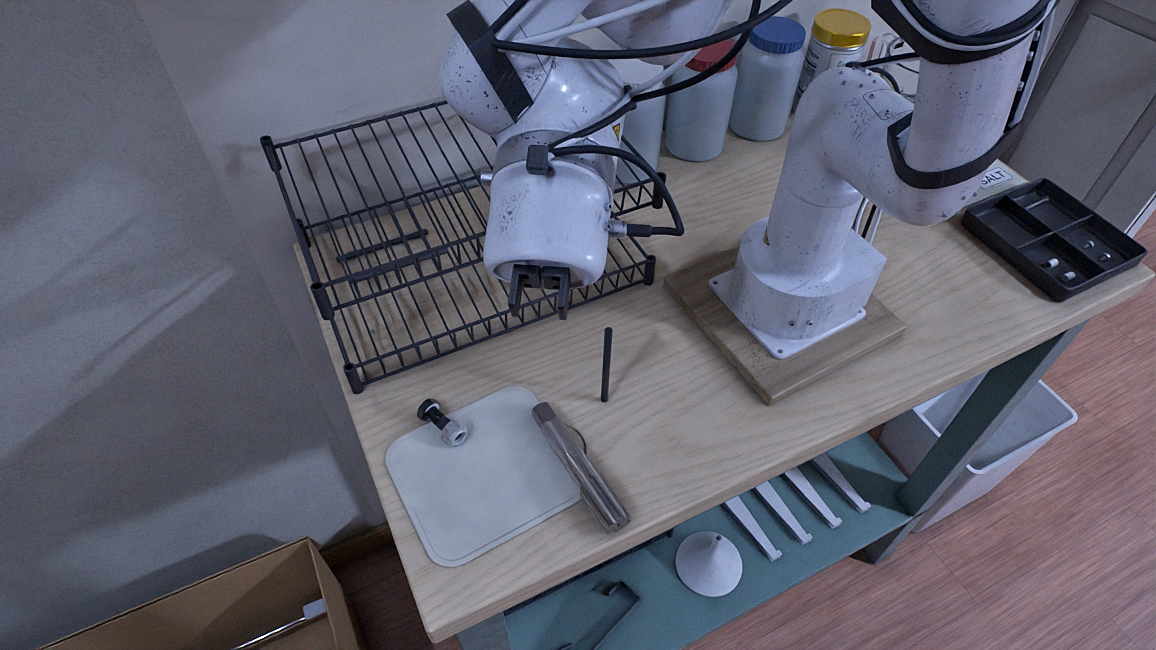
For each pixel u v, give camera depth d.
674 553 1.315
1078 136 1.445
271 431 1.149
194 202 0.818
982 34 0.412
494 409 0.733
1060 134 1.472
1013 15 0.408
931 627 1.462
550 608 1.248
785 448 0.709
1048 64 1.434
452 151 0.933
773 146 1.030
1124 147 1.389
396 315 0.816
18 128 0.681
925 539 1.586
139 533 1.174
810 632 1.455
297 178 0.857
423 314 0.817
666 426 0.724
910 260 0.882
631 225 0.437
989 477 1.459
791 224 0.690
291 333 1.024
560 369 0.769
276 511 1.306
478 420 0.724
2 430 0.911
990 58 0.429
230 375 1.026
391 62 0.810
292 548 1.232
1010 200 0.929
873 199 0.586
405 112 0.821
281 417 1.137
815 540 1.333
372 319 0.812
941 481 1.257
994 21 0.408
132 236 0.811
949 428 1.195
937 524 1.609
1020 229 0.917
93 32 0.655
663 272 0.864
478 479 0.682
